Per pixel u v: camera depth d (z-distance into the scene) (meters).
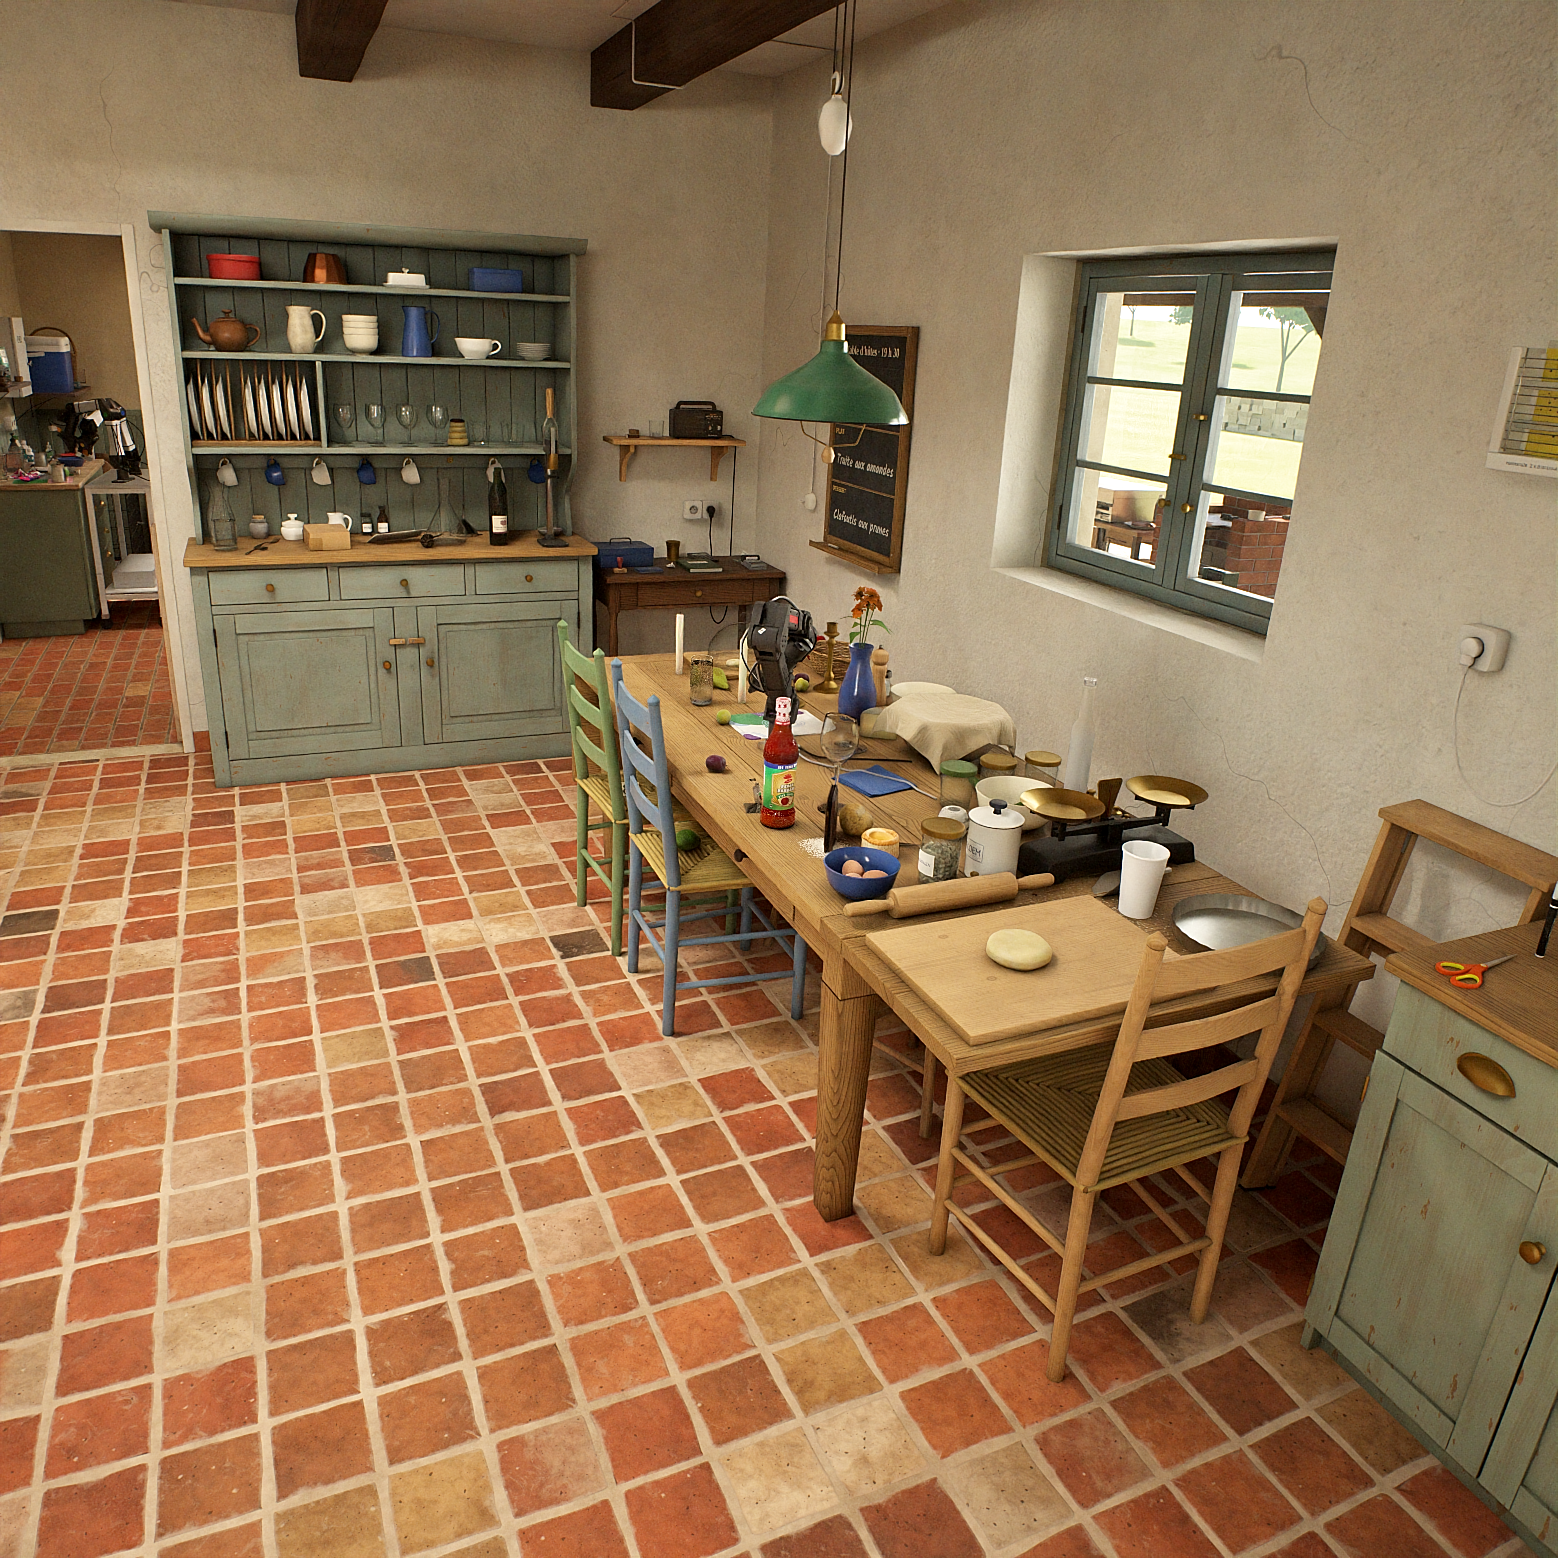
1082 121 3.257
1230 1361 2.215
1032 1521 1.888
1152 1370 2.189
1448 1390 1.941
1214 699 3.018
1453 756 2.402
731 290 5.288
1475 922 2.390
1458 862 2.414
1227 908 2.328
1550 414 2.127
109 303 8.194
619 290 5.095
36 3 3.986
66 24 4.040
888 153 4.234
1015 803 2.736
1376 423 2.493
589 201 4.926
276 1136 2.700
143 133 4.241
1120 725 3.372
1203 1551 1.848
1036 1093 2.241
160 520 4.682
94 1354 2.096
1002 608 3.855
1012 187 3.583
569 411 4.900
